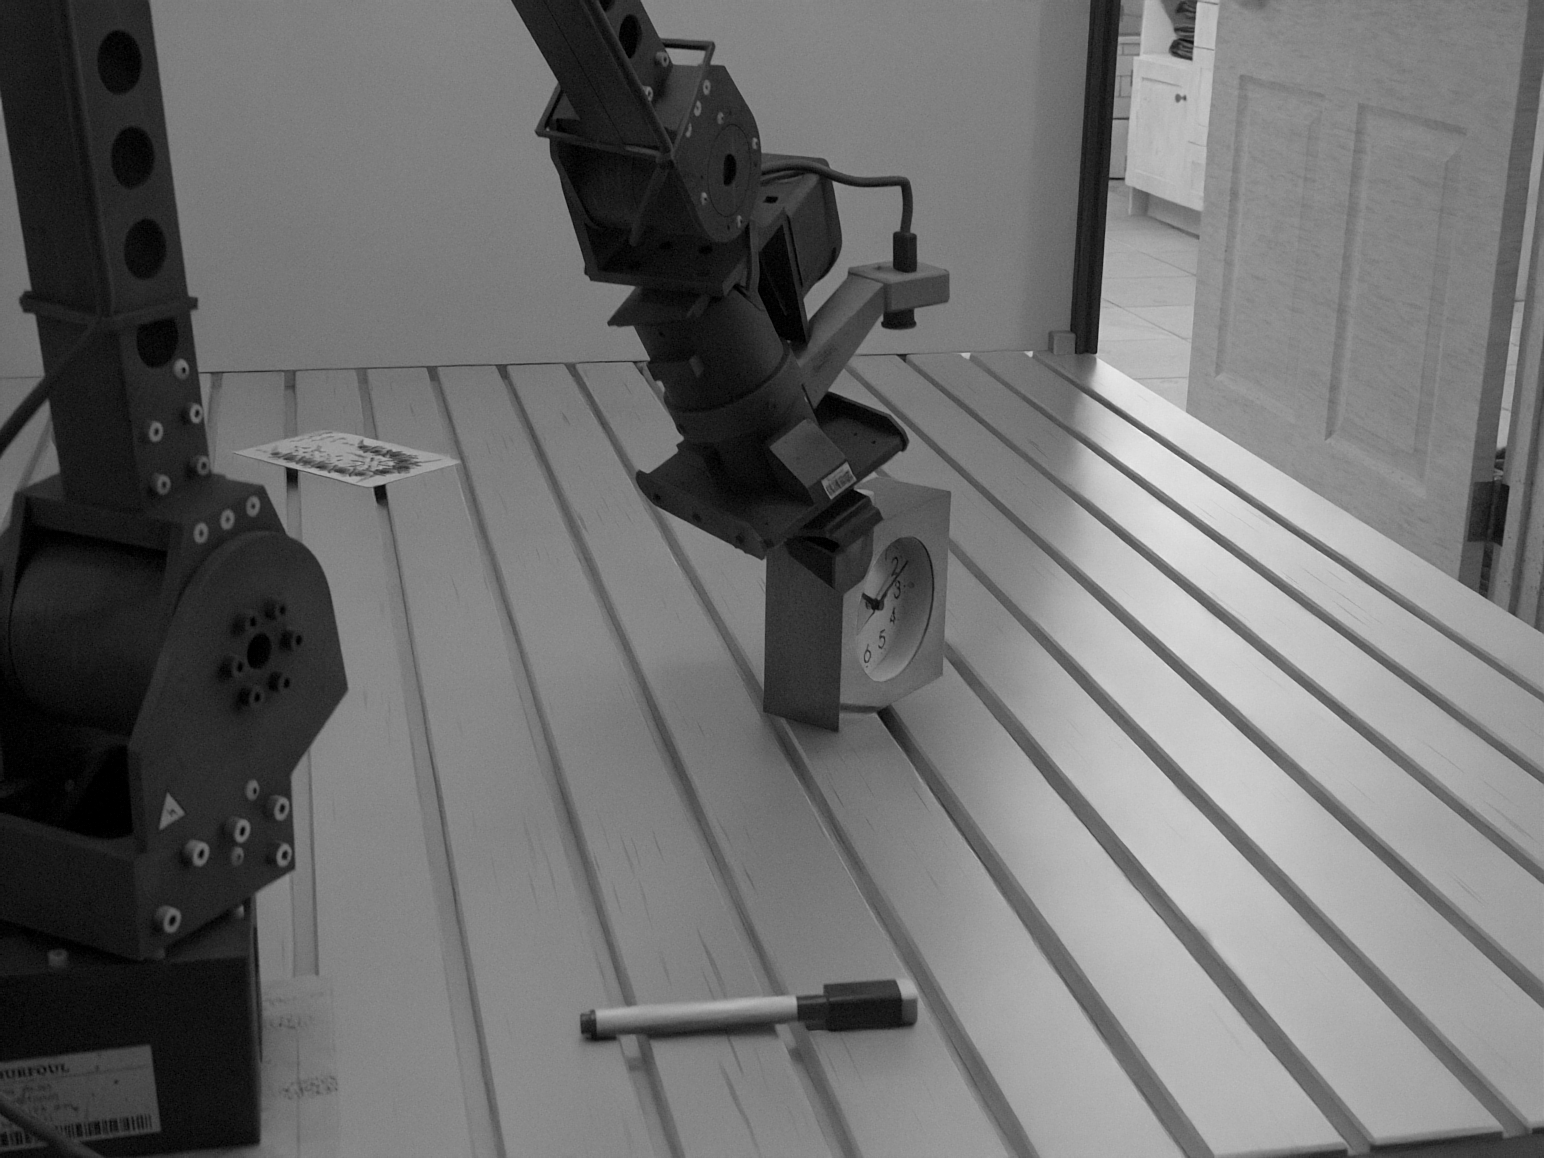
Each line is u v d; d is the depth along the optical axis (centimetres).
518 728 106.5
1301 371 361.7
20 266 171.6
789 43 179.1
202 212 173.3
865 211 184.7
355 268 177.2
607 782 100.5
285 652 69.0
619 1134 72.9
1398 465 332.5
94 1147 67.6
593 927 89.5
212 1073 67.6
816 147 182.2
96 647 66.2
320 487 146.0
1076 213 188.8
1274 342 371.9
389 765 101.9
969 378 180.9
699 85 88.5
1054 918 88.5
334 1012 76.9
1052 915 88.7
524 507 142.5
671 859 92.9
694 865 92.4
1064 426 167.6
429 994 81.5
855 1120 74.0
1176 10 709.3
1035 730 107.6
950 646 119.4
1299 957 85.7
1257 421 379.4
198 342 176.3
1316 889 91.5
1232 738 107.2
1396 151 327.5
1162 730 108.0
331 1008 77.0
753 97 179.8
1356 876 92.7
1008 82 184.0
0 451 62.9
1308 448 360.4
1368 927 88.3
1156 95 707.6
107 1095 67.1
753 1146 72.3
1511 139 295.8
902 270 103.2
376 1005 80.7
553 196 178.8
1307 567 133.7
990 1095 76.8
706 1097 75.1
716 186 91.6
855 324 102.0
